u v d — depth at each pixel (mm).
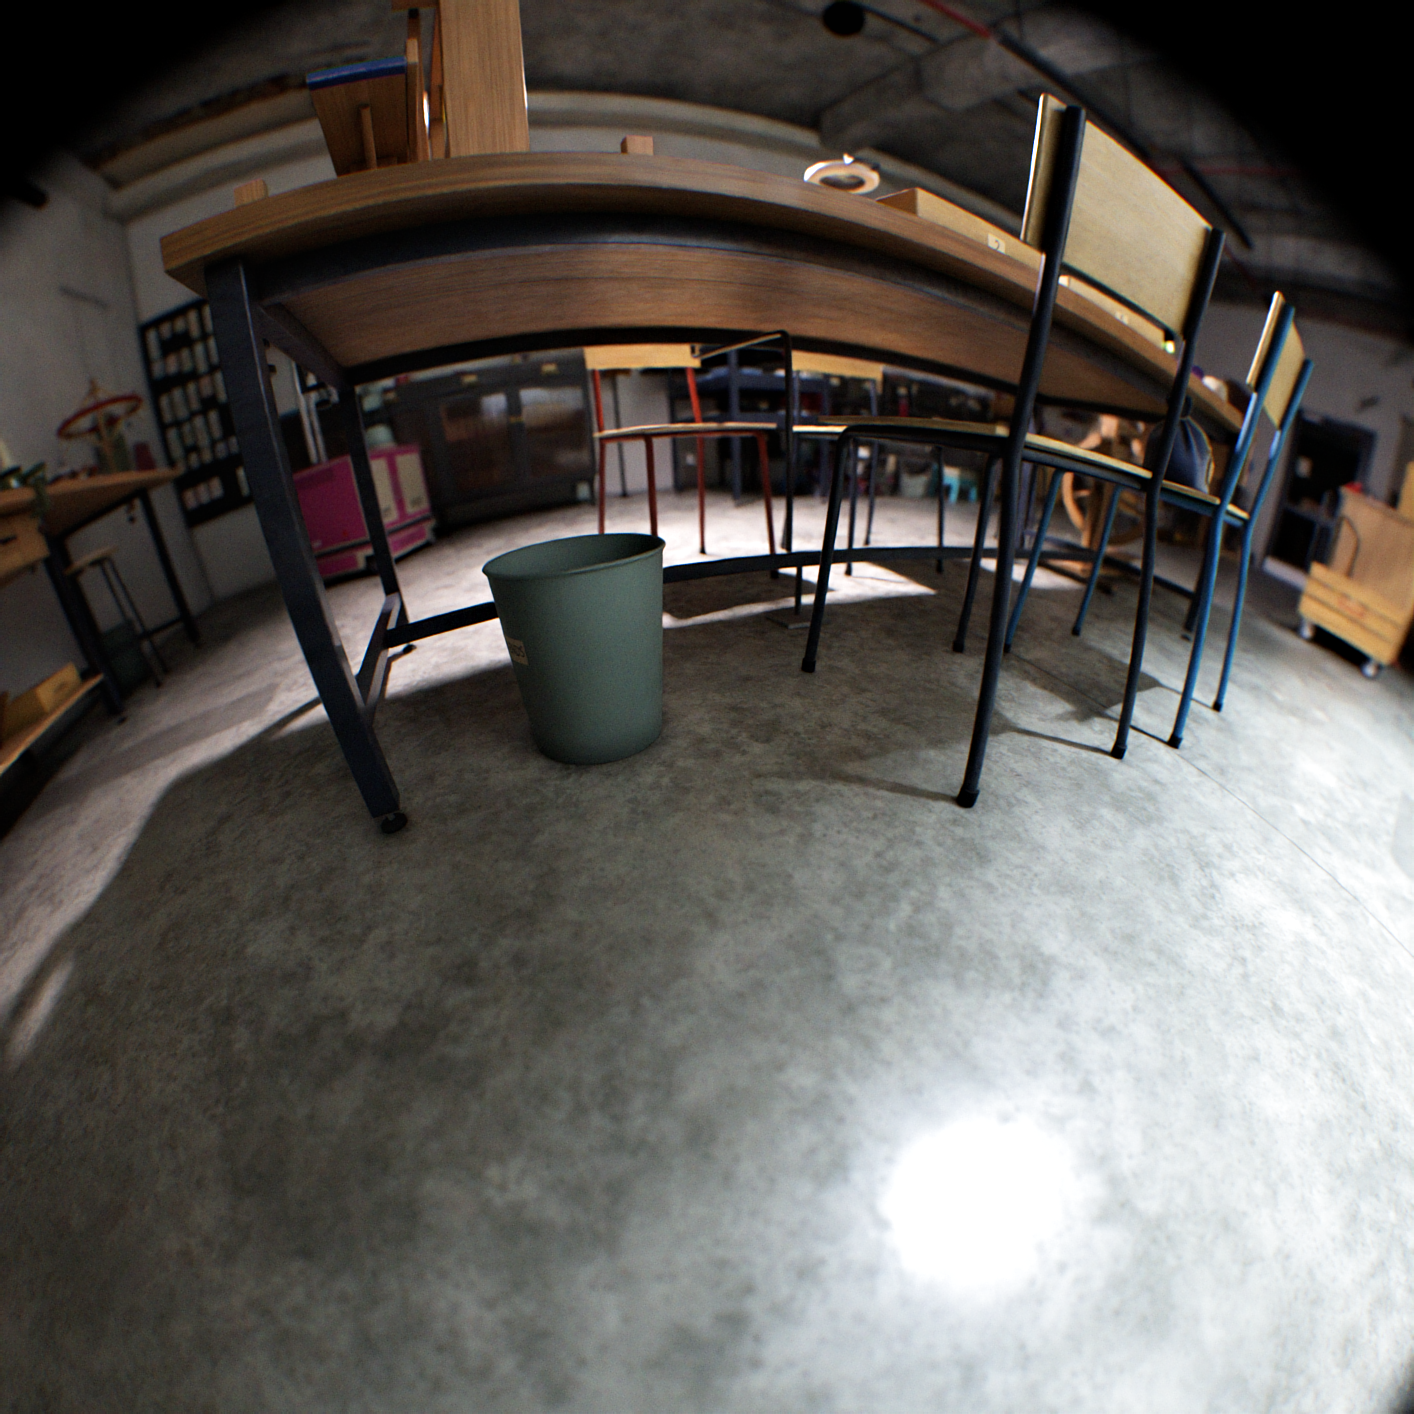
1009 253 428
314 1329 255
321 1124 384
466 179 244
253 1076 414
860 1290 281
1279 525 3373
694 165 284
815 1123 378
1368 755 726
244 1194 327
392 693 1050
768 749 767
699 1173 357
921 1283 277
